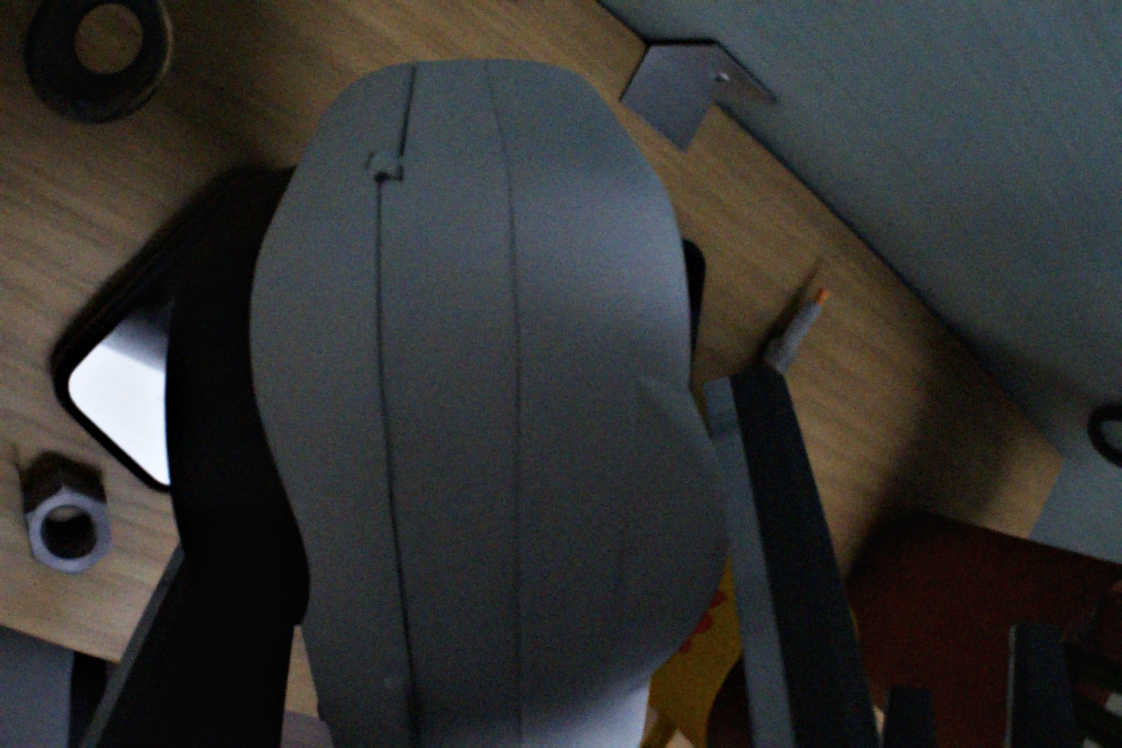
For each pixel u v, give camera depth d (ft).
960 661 1.429
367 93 0.362
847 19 0.829
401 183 0.265
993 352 1.667
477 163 0.272
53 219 0.849
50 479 0.898
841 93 1.003
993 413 1.864
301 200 0.273
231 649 0.367
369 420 0.253
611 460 0.270
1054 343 1.386
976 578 1.500
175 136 0.894
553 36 1.086
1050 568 1.452
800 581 0.240
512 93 0.345
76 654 1.727
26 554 0.920
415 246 0.253
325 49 0.951
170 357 0.290
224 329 0.291
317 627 0.310
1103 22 0.583
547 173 0.270
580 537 0.282
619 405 0.262
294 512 0.285
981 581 1.486
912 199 1.189
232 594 0.310
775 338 1.395
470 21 1.027
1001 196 1.002
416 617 0.292
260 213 0.345
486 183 0.265
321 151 0.309
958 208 1.120
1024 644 0.917
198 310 0.297
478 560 0.282
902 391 1.647
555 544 0.281
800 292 1.427
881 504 1.715
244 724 0.355
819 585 0.236
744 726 1.266
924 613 1.545
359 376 0.250
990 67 0.752
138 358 0.891
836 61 0.931
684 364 0.270
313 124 0.970
